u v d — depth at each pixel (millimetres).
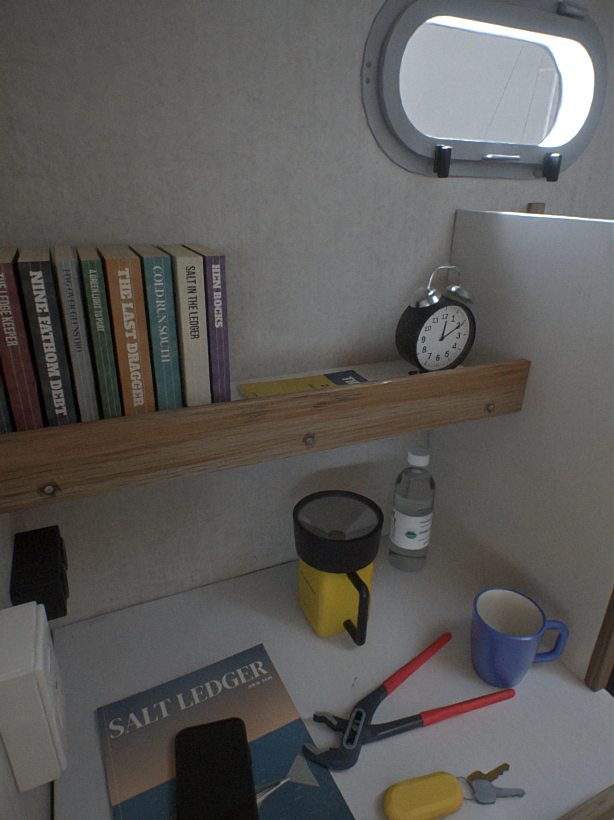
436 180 713
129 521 707
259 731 581
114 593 738
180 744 553
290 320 698
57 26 487
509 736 588
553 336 620
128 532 712
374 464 857
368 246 706
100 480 474
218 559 794
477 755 568
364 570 688
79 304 461
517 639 595
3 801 355
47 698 381
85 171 538
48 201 534
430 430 872
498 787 538
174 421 483
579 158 803
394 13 605
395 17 607
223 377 540
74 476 462
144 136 549
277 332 696
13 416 495
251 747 565
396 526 808
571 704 627
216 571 800
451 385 613
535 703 627
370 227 697
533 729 597
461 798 512
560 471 640
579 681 657
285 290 679
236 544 798
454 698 631
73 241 557
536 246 624
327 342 734
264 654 673
